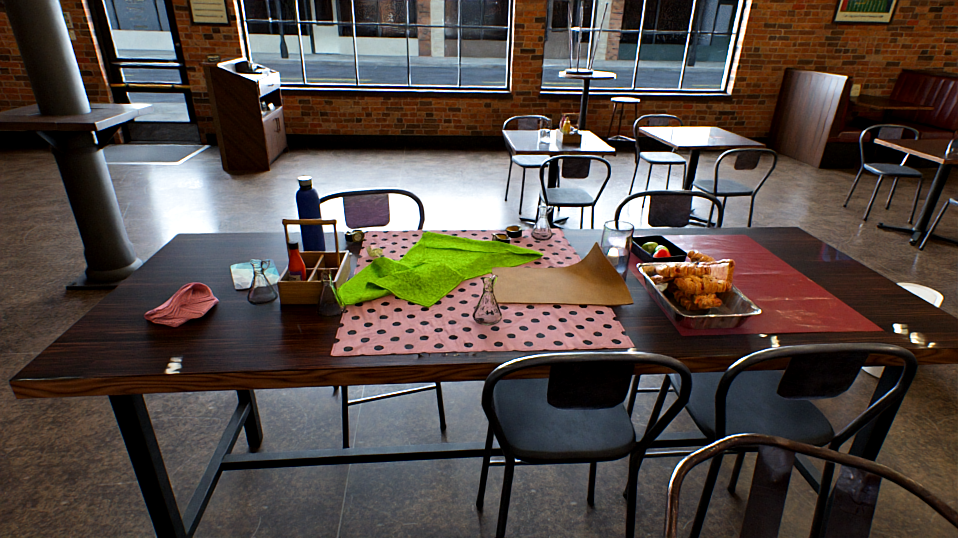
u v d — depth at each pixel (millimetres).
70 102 3050
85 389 1186
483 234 1998
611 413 1529
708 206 5292
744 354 1323
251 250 1812
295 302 1486
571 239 1978
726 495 2069
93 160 3217
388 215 2317
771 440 898
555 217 4889
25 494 1995
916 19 7272
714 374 1713
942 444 2358
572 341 1352
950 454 2304
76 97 3070
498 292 1573
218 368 1215
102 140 3223
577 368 1204
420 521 1926
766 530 913
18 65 6510
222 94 5661
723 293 1557
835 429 2424
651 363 1200
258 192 5325
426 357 1274
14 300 3279
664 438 2001
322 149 7047
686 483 2117
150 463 1386
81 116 3025
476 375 1271
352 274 1667
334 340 1330
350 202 2248
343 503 1988
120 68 6746
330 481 2079
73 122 2869
